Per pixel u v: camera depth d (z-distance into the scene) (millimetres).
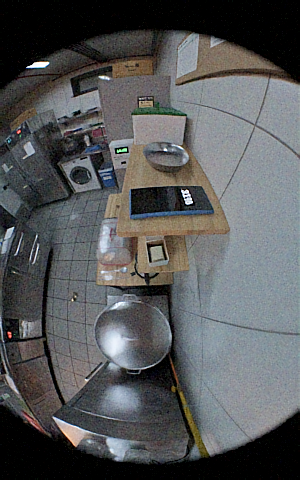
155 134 310
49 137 1065
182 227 202
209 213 211
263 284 123
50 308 1329
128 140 681
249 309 143
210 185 252
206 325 295
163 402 287
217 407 97
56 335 1164
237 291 182
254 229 143
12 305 703
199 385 237
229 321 192
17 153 811
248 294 152
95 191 2251
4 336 408
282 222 91
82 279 1544
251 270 151
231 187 184
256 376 71
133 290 1506
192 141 308
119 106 446
